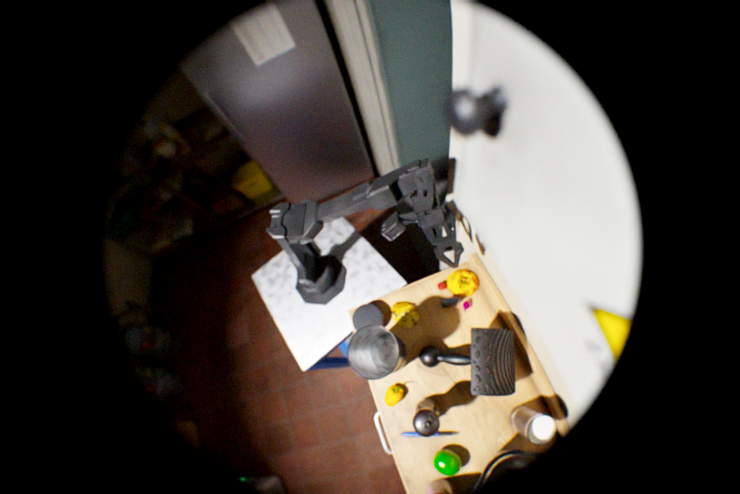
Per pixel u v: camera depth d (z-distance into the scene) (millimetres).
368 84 1099
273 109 1231
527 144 125
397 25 872
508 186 161
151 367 1497
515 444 459
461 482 449
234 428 1459
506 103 123
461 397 535
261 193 2064
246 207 2051
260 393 1534
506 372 432
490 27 103
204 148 1426
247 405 1515
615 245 92
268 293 956
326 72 1158
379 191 402
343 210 472
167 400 1516
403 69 1050
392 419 548
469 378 549
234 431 1450
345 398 1412
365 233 1895
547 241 143
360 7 803
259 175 1884
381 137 1399
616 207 84
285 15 870
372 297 848
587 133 84
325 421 1375
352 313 688
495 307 605
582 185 99
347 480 1198
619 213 84
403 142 1431
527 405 491
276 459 1322
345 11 802
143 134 1591
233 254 2131
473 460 467
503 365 434
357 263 920
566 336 156
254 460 1338
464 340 589
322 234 1020
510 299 537
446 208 482
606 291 106
